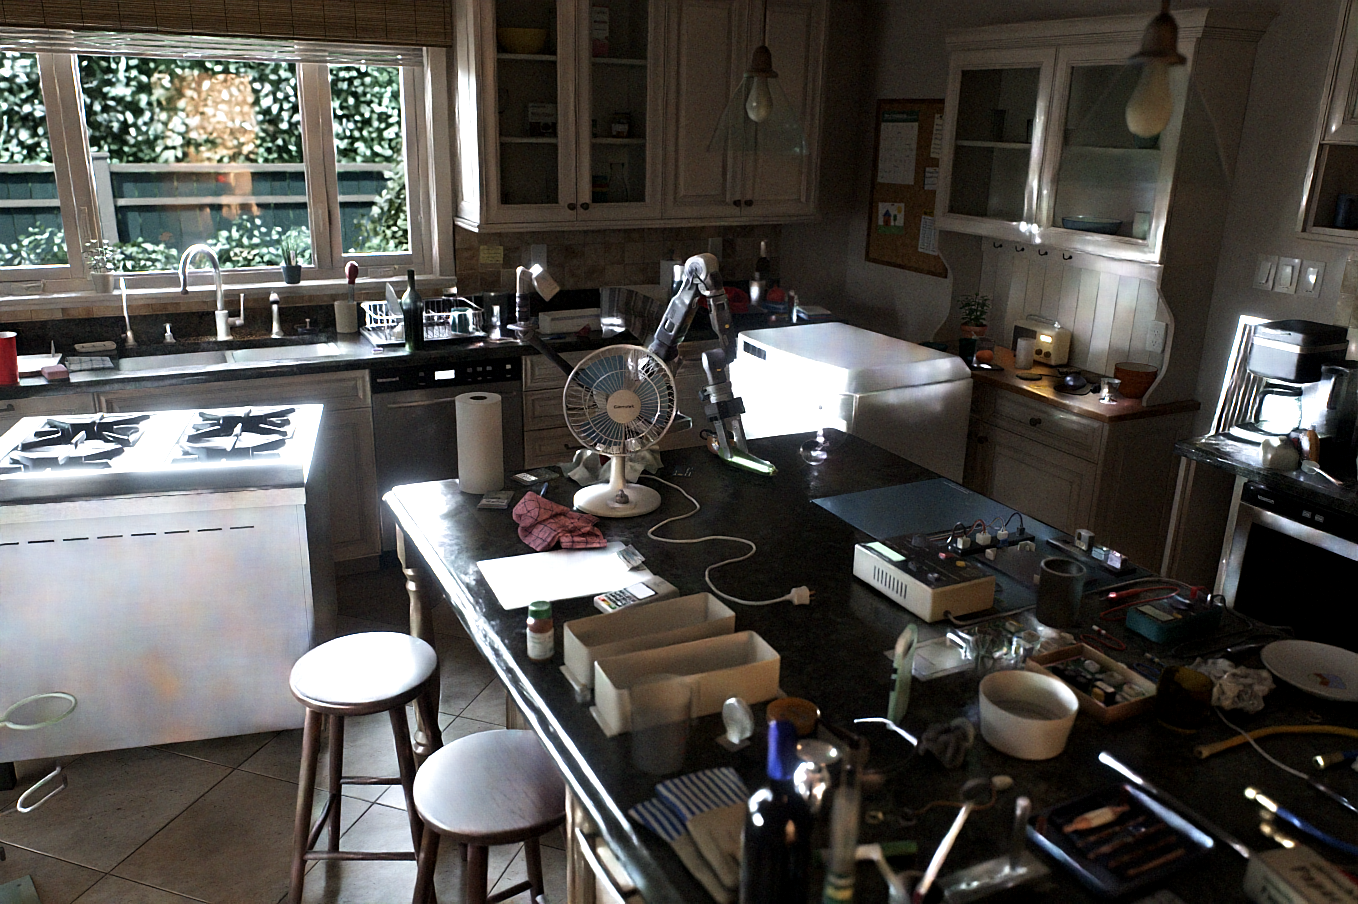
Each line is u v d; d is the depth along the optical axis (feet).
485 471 8.382
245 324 14.008
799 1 15.184
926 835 4.546
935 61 15.704
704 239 16.821
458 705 10.901
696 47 14.669
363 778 8.295
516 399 13.943
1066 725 5.045
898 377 12.370
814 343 13.290
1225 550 10.106
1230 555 9.976
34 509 8.553
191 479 8.887
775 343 13.238
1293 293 11.215
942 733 5.201
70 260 13.154
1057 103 12.545
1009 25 12.896
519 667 5.834
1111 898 4.167
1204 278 11.940
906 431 12.617
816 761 4.564
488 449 8.340
